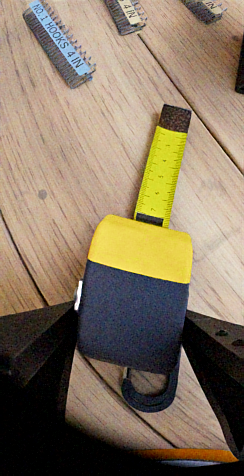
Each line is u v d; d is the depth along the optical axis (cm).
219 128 21.4
